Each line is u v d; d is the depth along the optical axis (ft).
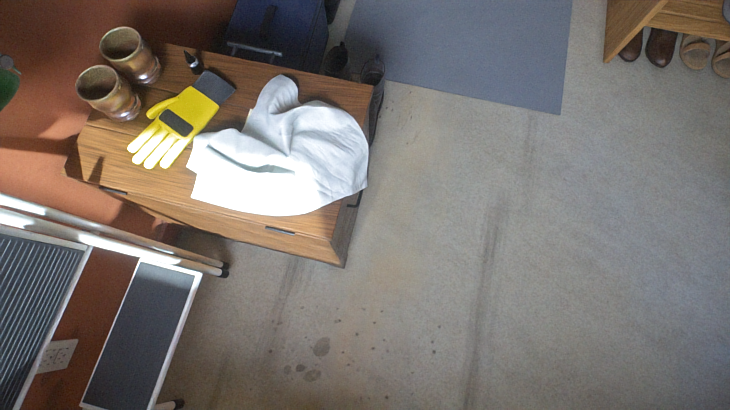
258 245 3.687
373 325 3.738
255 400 3.553
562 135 4.318
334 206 2.349
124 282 3.368
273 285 3.858
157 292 2.871
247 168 2.368
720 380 3.569
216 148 2.405
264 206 2.348
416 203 4.098
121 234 2.559
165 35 3.162
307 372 3.619
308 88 2.594
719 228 3.991
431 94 4.486
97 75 2.317
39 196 2.374
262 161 2.356
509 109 4.420
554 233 3.990
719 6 4.032
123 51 2.469
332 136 2.465
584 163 4.216
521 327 3.721
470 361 3.635
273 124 2.362
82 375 3.114
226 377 3.612
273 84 2.502
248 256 3.946
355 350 3.672
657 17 3.982
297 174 2.396
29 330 2.000
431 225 4.026
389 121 4.387
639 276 3.854
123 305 2.846
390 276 3.875
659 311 3.754
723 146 4.262
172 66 2.655
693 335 3.686
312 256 3.445
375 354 3.661
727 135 4.300
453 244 3.965
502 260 3.912
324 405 3.536
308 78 2.617
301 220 2.324
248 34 3.681
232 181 2.346
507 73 4.542
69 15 2.297
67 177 2.474
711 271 3.862
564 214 4.049
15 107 2.109
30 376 2.145
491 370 3.611
